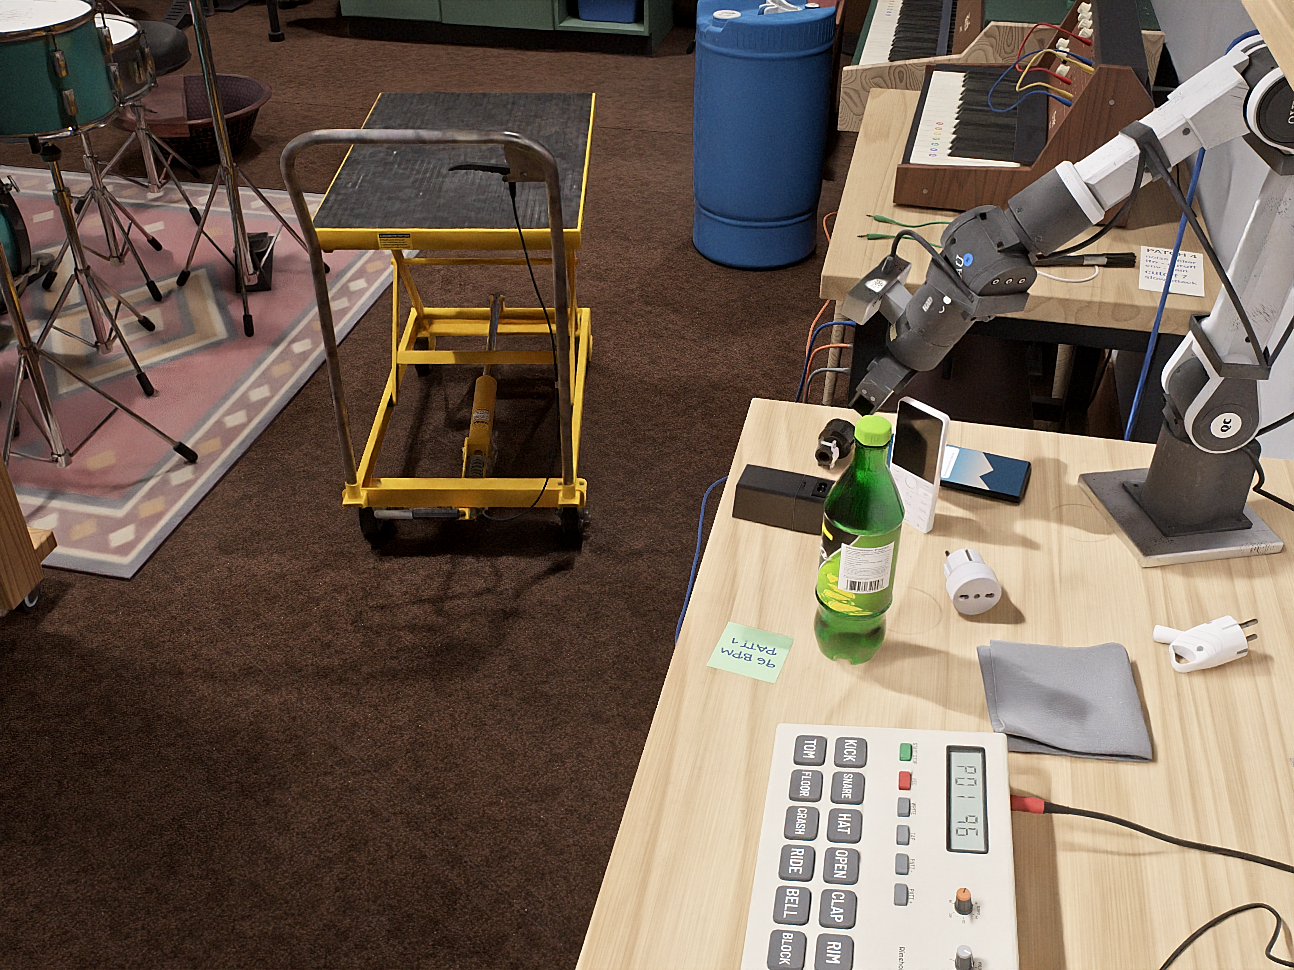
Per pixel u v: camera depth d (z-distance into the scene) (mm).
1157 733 1017
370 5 5123
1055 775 981
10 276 2362
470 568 2402
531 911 1778
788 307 3276
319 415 2848
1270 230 1057
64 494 2591
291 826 1901
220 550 2448
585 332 2855
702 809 953
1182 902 886
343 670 2175
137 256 3268
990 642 1087
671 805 957
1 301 3075
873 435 955
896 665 1081
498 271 3450
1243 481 1201
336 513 2546
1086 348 2451
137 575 2386
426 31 5205
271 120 4436
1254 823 942
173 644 2229
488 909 1781
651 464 2687
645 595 2337
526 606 2312
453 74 4857
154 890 1807
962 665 1081
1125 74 1698
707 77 3213
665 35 5262
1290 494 1285
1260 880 901
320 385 2956
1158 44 2269
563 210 2190
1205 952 853
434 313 2900
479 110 2612
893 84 2411
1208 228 1949
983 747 935
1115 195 1047
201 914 1774
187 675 2166
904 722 1027
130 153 4177
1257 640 1106
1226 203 1855
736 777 979
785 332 3165
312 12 5573
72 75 2537
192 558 2427
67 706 2106
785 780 935
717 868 909
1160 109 1038
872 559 1000
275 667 2181
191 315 3230
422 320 2909
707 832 936
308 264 3474
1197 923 872
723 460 2700
